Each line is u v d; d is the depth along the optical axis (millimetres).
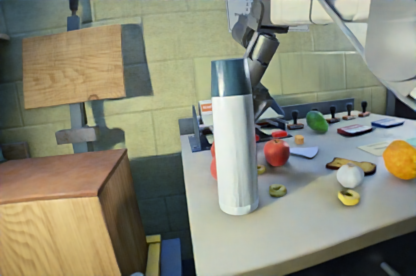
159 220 967
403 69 165
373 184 346
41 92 643
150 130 906
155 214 960
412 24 153
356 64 1025
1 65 766
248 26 430
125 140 895
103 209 359
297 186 391
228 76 298
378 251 277
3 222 326
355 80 1036
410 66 159
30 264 343
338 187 360
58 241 346
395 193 308
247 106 308
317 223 277
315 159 503
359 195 322
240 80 300
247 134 311
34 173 433
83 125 687
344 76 1020
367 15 197
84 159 519
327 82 1007
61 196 335
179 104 910
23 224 332
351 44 1005
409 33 156
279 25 379
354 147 538
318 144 607
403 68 164
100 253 362
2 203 319
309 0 272
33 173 434
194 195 406
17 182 387
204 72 908
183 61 889
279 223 293
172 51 877
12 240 332
